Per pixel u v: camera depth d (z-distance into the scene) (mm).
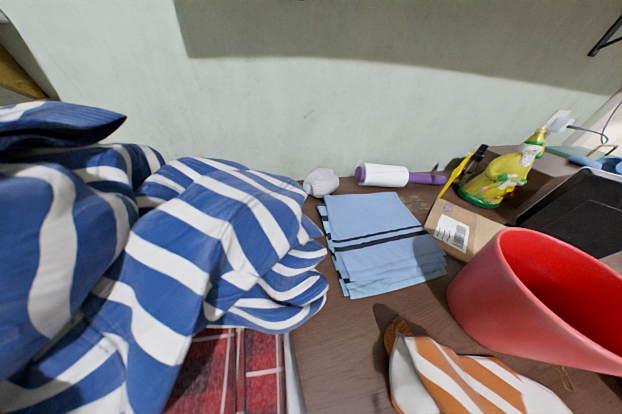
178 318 56
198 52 203
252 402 79
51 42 164
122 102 221
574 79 318
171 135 269
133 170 96
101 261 53
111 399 52
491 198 272
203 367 88
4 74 156
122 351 57
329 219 245
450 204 297
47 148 68
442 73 274
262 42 210
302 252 118
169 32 184
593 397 104
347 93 278
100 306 59
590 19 239
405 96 295
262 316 87
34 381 51
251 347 98
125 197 72
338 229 233
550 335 80
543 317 81
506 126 384
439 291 177
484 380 114
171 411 72
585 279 108
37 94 183
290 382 111
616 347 83
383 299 172
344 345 141
